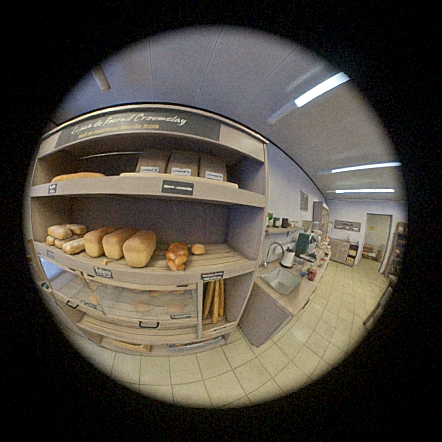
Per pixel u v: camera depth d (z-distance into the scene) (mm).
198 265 388
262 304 549
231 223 685
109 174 382
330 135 363
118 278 199
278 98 314
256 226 442
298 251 1107
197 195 287
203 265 396
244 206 515
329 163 752
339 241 1770
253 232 460
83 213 308
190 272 300
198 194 287
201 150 518
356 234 1148
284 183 1028
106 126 125
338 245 1665
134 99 281
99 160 323
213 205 676
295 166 1163
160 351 270
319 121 314
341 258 1448
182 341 310
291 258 842
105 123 118
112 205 418
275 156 942
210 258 466
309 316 553
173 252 358
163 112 204
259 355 297
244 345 455
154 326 244
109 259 247
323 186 1552
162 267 331
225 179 463
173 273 278
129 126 169
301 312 686
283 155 1015
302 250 1046
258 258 411
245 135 335
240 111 555
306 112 313
